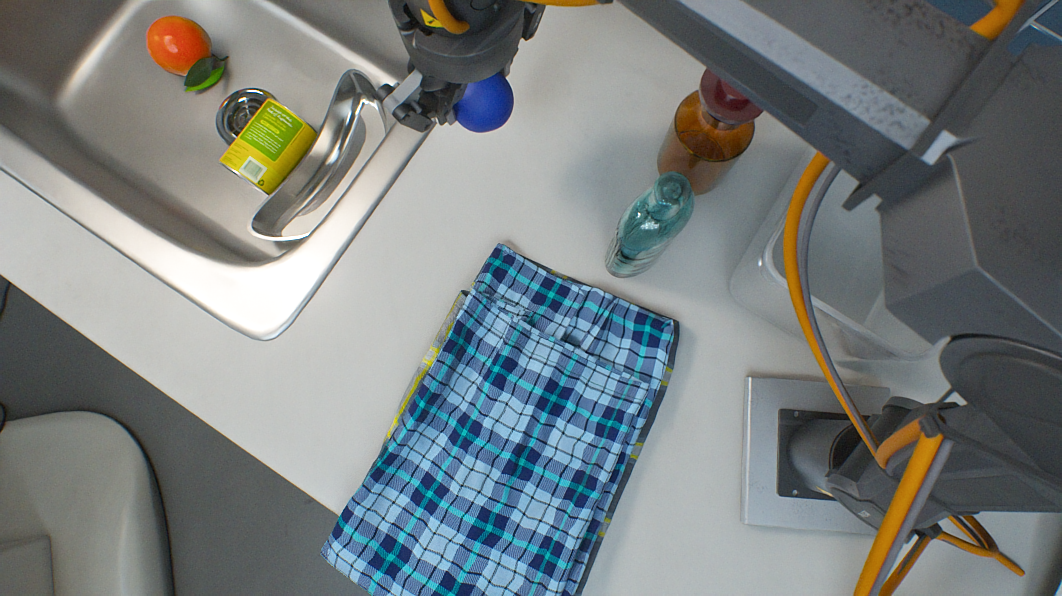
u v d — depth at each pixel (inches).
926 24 6.12
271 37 32.25
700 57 7.23
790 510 20.90
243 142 28.28
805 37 6.21
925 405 15.11
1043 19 15.78
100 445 53.28
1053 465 7.21
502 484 20.60
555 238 23.14
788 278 12.31
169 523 54.37
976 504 11.75
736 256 23.04
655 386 21.29
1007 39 5.76
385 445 20.87
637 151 23.75
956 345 6.80
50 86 30.75
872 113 6.10
